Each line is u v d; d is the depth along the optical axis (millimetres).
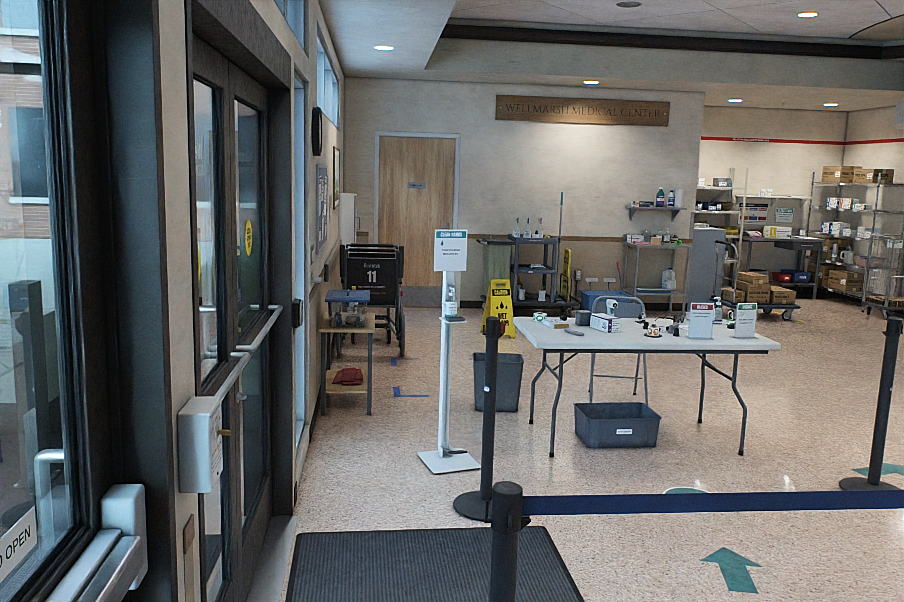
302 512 3680
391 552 3306
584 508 1707
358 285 6660
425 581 3080
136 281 1336
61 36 1149
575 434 4912
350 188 8996
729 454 4637
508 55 8045
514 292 8755
